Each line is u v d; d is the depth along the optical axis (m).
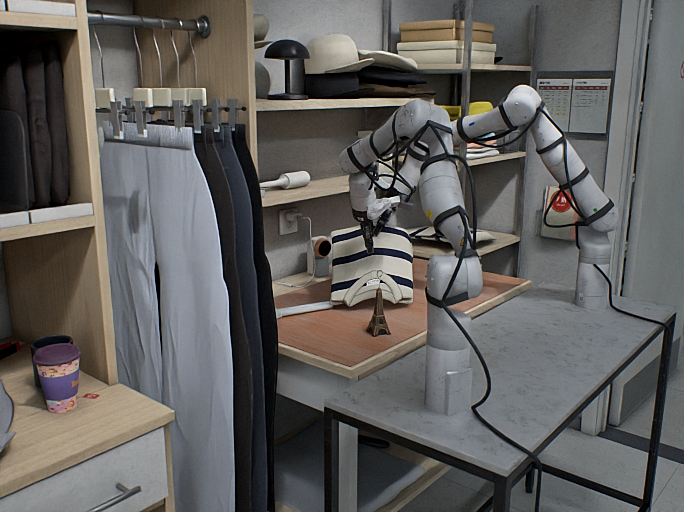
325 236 2.542
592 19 2.636
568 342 1.800
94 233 1.324
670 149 2.922
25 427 1.227
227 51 1.578
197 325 1.539
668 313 2.030
